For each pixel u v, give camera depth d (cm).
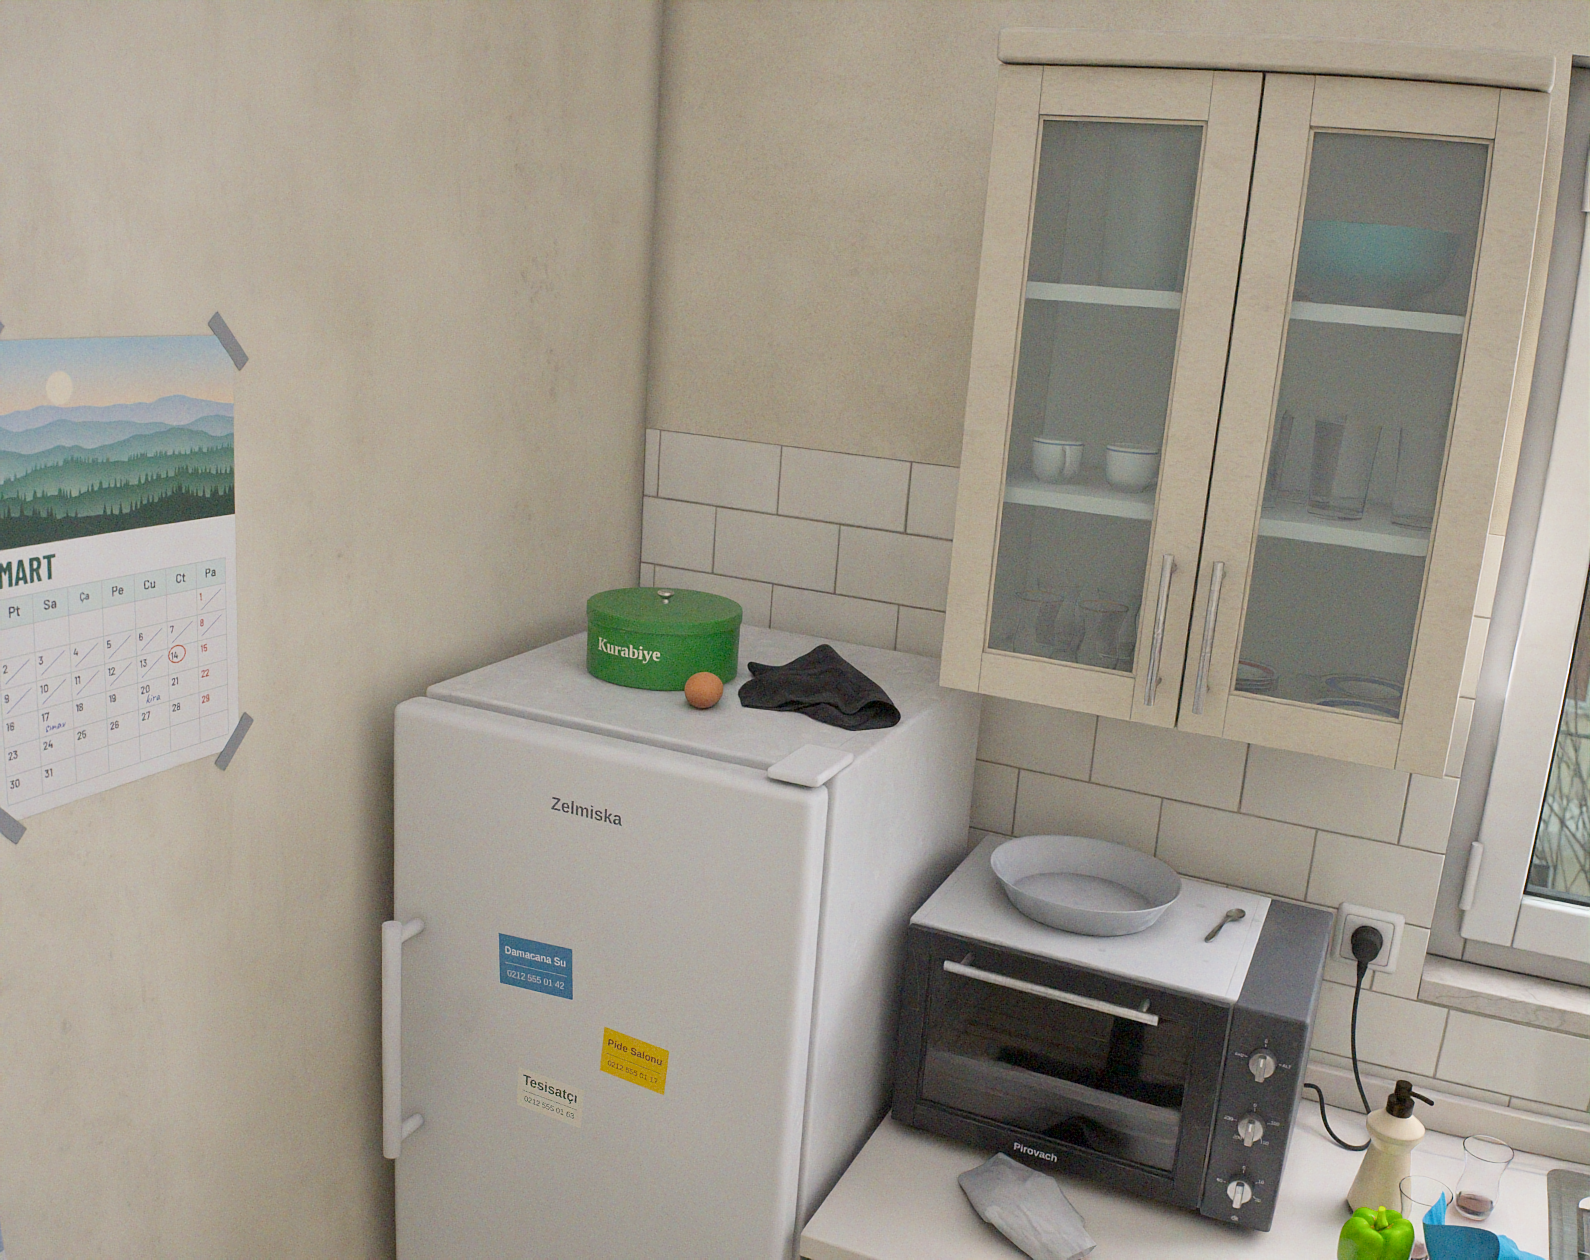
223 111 138.6
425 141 166.3
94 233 127.5
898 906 184.0
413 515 175.2
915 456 205.9
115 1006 144.4
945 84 194.0
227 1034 160.2
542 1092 172.8
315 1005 173.4
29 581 127.5
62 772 134.1
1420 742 155.9
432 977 176.2
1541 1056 187.7
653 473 223.4
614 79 199.5
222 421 145.4
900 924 186.1
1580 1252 165.8
